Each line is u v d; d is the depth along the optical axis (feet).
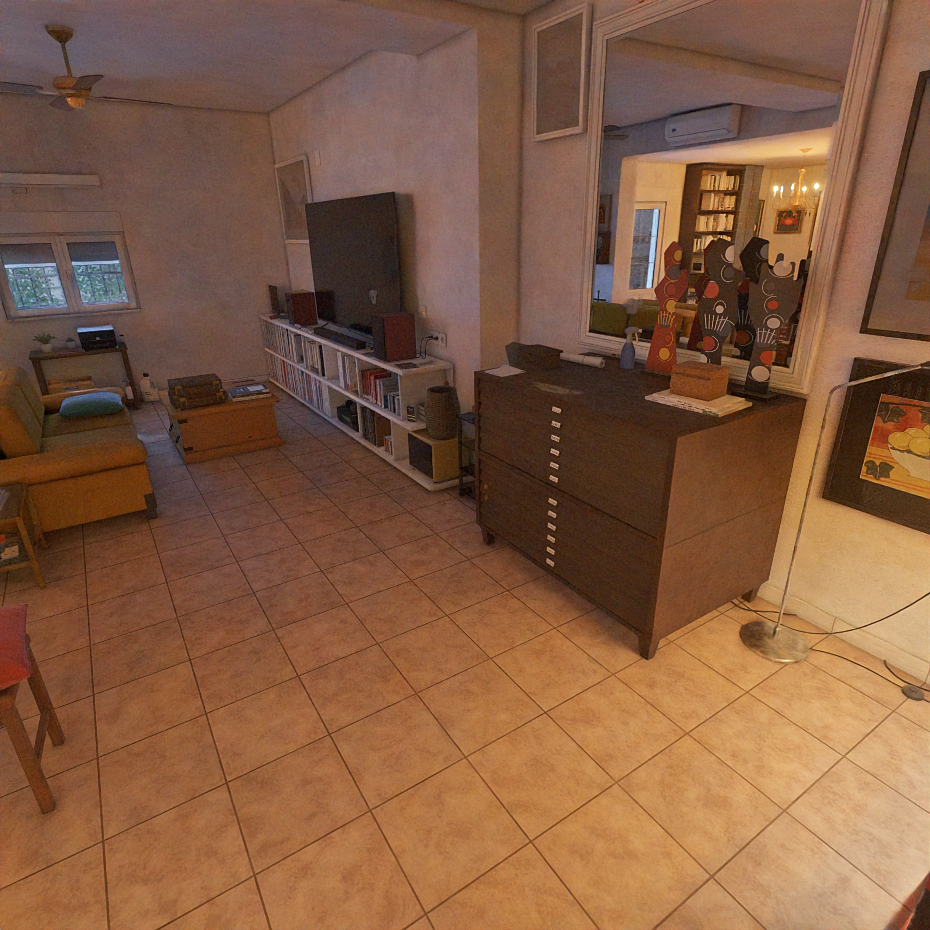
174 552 10.380
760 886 4.962
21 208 16.824
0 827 5.597
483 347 11.998
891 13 5.986
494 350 12.173
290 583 9.389
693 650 7.723
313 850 5.328
